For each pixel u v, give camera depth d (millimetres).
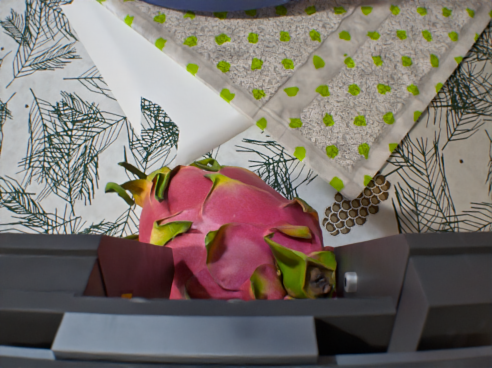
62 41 294
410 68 296
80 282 90
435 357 76
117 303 80
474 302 84
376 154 280
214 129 283
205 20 296
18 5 299
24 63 289
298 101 286
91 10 300
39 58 290
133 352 71
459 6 310
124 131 281
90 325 76
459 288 87
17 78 286
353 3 305
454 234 98
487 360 68
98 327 76
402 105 289
